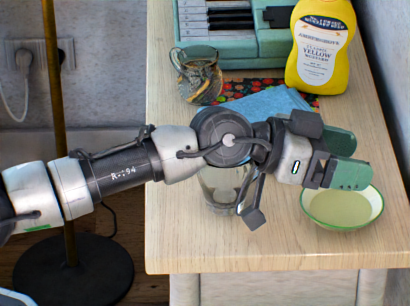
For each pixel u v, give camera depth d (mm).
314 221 1427
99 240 2448
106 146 2601
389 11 1688
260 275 1470
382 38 1748
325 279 1478
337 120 1630
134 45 2460
